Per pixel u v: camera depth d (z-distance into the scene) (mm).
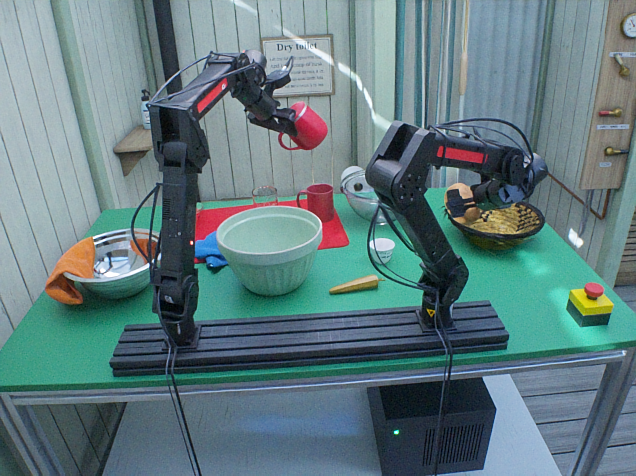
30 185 1348
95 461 1623
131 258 1288
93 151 1715
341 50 2432
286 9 2331
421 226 836
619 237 1952
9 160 1251
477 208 1105
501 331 965
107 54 1927
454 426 1327
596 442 1140
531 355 971
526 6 2359
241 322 1034
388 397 1368
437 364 966
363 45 2075
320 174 2742
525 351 967
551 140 2487
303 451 1530
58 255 1489
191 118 857
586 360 1003
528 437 1523
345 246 1381
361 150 2432
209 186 2753
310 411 1676
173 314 936
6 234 1228
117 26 2038
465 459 1400
